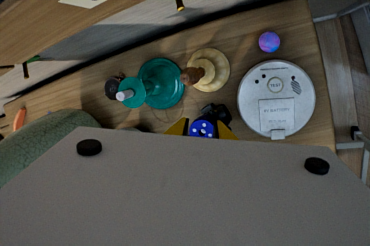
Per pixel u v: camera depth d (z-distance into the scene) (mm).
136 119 527
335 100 1129
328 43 1072
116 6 127
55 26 123
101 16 135
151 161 54
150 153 57
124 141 62
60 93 567
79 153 53
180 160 55
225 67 440
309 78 384
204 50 444
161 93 468
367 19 847
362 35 951
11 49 129
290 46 411
